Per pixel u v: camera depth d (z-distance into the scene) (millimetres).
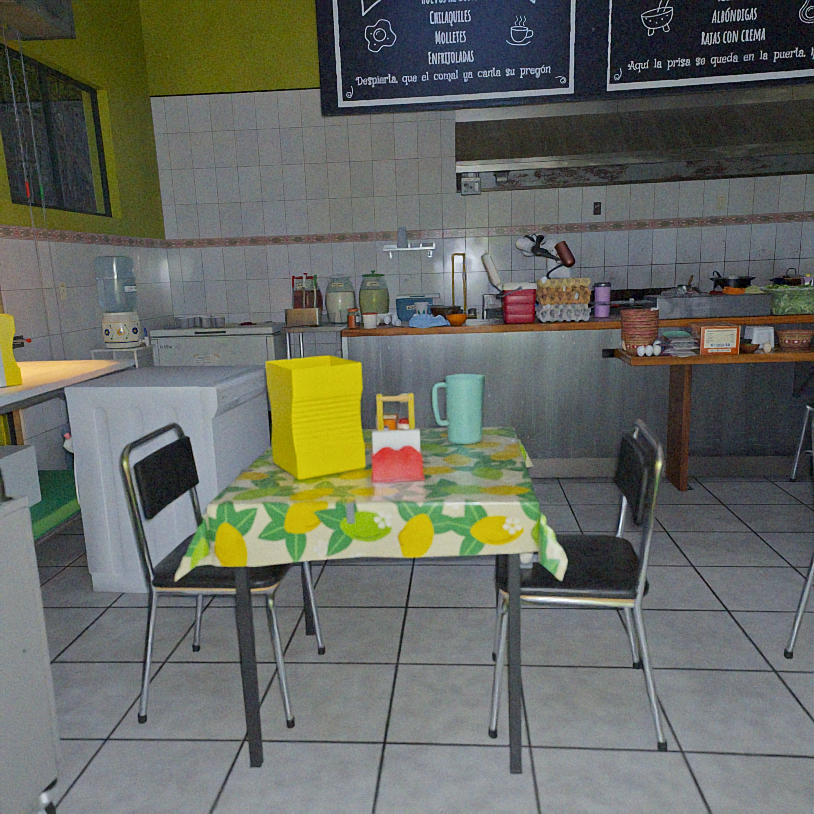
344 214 6327
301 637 2582
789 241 6076
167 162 6364
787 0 4272
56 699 2273
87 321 5132
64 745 2051
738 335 3746
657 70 4397
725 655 2379
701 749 1935
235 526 1738
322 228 6366
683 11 4324
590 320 4256
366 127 6167
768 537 3351
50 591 3054
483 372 4277
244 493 1812
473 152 5406
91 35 5319
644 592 1878
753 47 4333
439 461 2042
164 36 6166
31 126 4325
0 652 1526
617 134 5415
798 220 6039
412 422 2084
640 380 4212
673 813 1720
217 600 2901
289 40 6088
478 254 6301
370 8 4458
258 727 1900
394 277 6401
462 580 2997
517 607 1768
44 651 1656
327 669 2371
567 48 4413
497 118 5739
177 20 6132
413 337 4270
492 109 5729
